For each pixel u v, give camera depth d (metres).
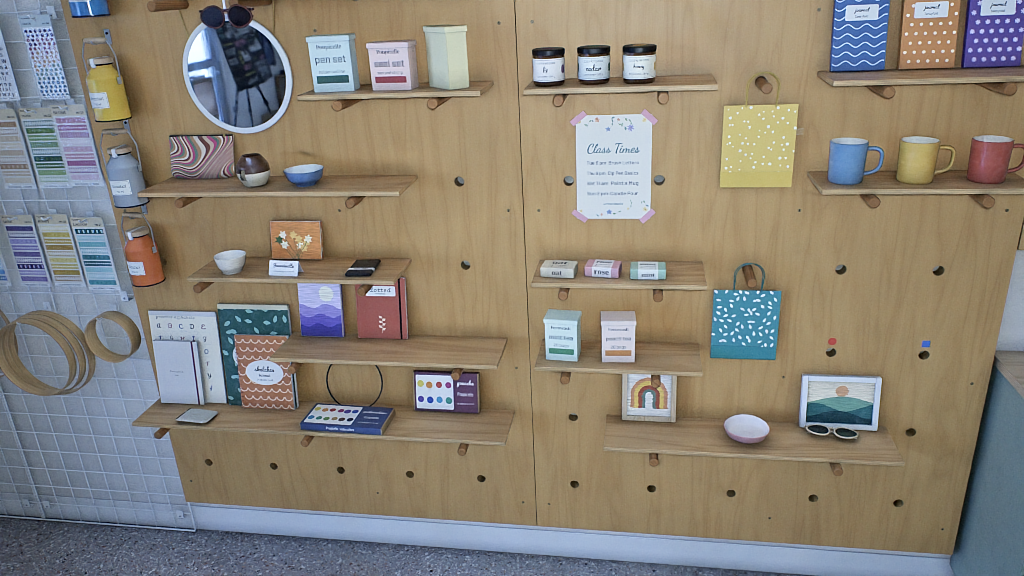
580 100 1.936
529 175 2.031
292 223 2.177
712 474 2.286
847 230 1.951
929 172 1.733
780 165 1.884
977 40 1.712
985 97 1.784
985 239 1.904
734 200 1.968
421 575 2.511
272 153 2.126
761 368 2.132
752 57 1.833
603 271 1.950
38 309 2.529
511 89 1.954
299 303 2.260
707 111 1.896
